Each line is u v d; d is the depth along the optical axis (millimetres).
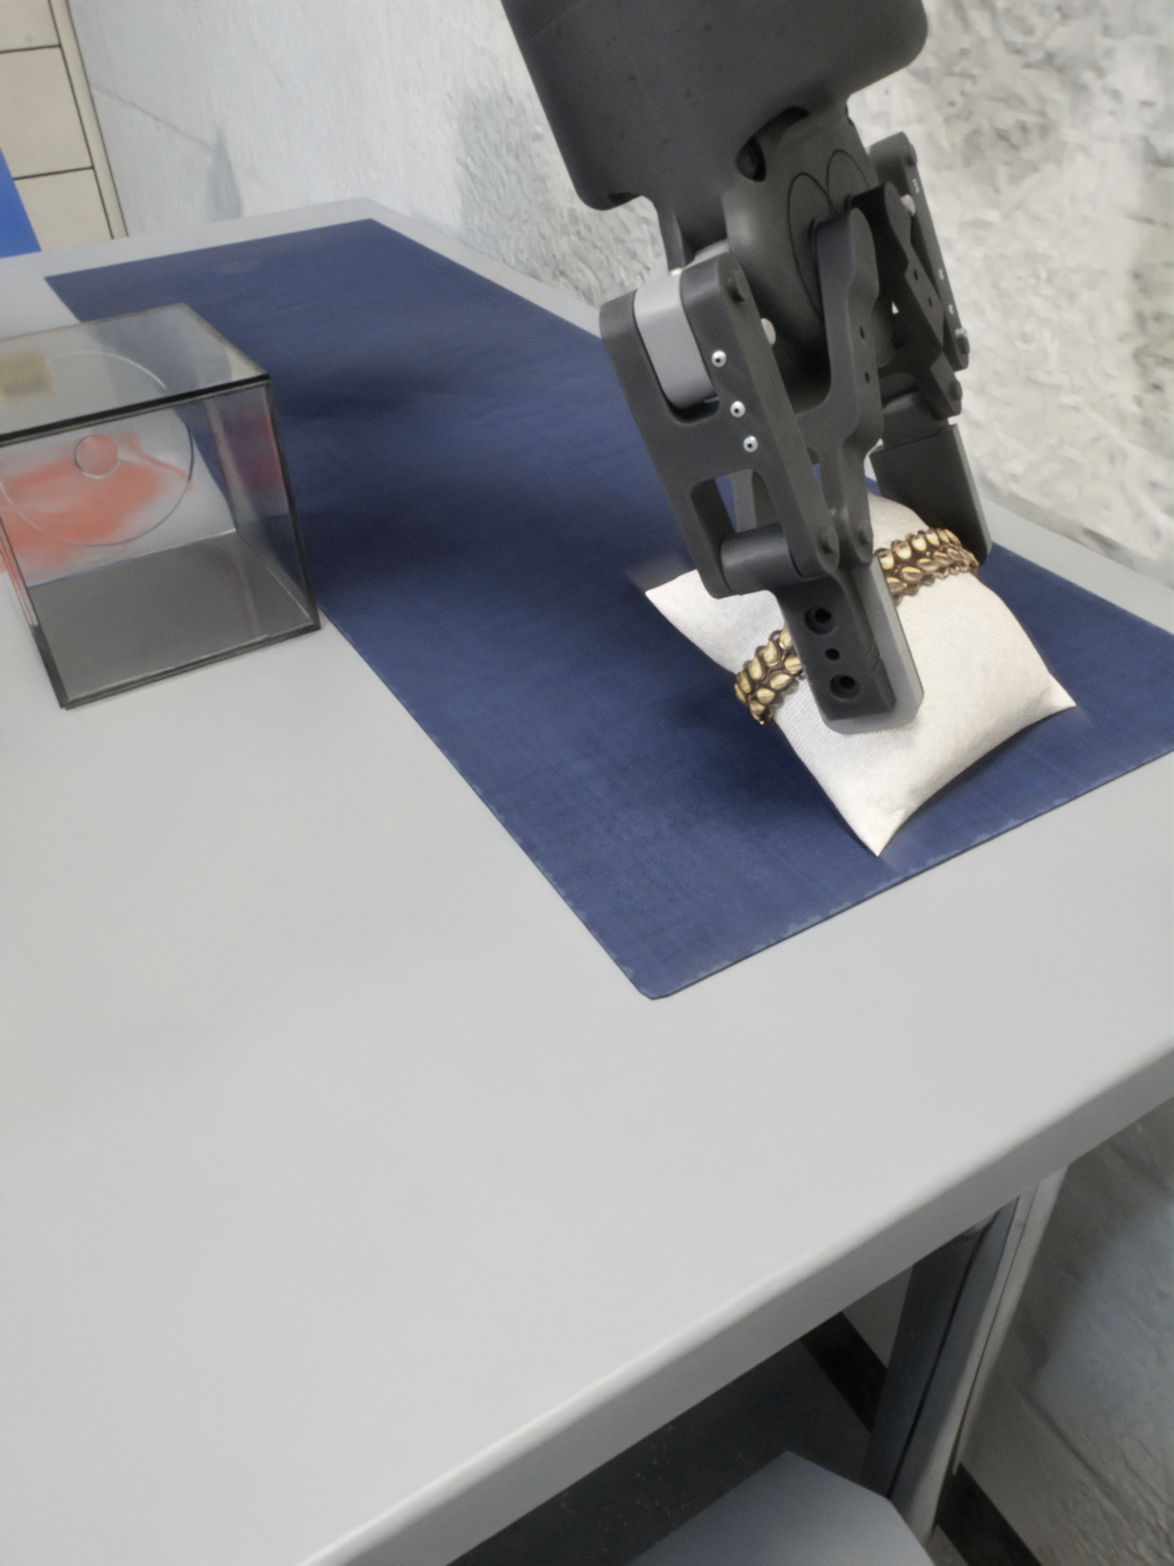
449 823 283
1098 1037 226
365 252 678
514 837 276
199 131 1210
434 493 424
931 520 312
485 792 290
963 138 408
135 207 1599
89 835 285
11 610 372
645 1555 416
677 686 322
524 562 381
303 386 514
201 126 1198
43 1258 199
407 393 502
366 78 814
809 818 277
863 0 209
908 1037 228
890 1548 395
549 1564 804
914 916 253
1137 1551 612
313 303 606
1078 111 367
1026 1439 671
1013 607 347
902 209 258
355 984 244
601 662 333
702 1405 881
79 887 271
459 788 293
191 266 670
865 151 269
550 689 324
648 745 302
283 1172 210
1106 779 284
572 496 417
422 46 727
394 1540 167
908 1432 511
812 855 267
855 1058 224
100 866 276
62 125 1594
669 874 264
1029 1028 228
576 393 494
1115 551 411
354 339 560
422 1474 170
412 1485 169
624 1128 214
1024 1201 393
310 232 718
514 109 659
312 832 282
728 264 201
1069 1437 631
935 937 248
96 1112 222
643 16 208
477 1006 238
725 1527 415
